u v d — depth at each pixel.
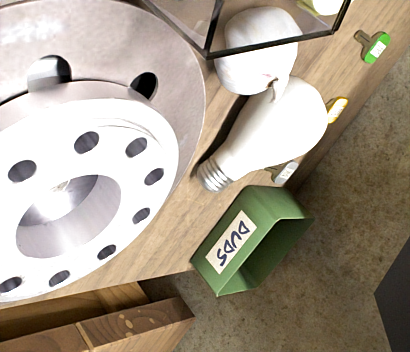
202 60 0.321
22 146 0.221
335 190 0.527
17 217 0.243
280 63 0.295
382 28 0.423
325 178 0.534
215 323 0.636
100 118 0.239
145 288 0.717
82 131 0.230
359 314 0.513
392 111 0.488
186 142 0.331
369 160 0.503
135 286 0.657
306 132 0.346
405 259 0.071
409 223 0.479
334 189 0.528
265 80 0.300
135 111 0.251
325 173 0.534
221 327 0.629
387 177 0.492
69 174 0.244
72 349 0.509
